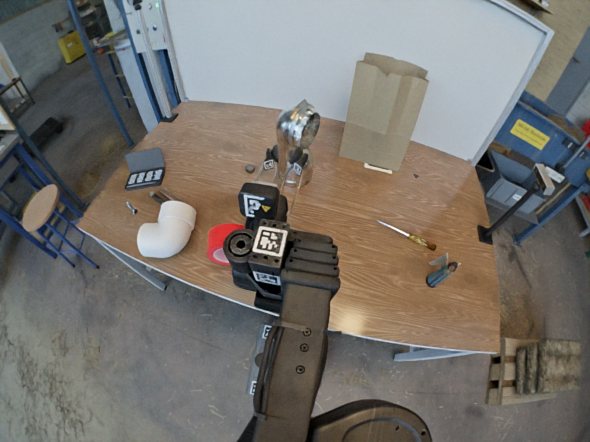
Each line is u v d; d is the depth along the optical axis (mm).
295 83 822
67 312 1023
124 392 846
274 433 151
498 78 523
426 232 641
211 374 978
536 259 1362
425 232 641
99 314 1061
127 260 854
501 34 405
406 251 606
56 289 1089
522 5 783
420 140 860
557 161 799
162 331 1069
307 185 714
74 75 3672
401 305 526
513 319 1112
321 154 792
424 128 809
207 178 718
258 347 937
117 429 714
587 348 866
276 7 579
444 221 665
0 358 685
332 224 643
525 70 448
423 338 479
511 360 868
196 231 615
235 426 840
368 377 998
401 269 577
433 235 636
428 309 518
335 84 783
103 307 1089
